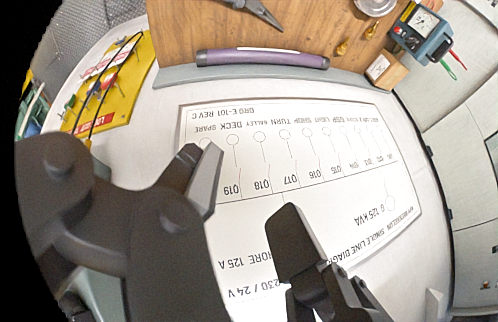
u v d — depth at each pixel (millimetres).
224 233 184
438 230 303
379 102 453
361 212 251
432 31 177
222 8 200
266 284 167
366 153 315
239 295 150
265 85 331
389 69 373
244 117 269
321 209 235
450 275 241
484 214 179
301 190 241
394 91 557
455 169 305
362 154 310
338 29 303
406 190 309
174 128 232
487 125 176
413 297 194
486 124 179
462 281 174
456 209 291
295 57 337
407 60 413
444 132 335
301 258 54
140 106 225
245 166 233
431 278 225
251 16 237
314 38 324
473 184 236
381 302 184
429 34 189
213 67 300
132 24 366
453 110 297
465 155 266
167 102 248
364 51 380
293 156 262
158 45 209
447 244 293
